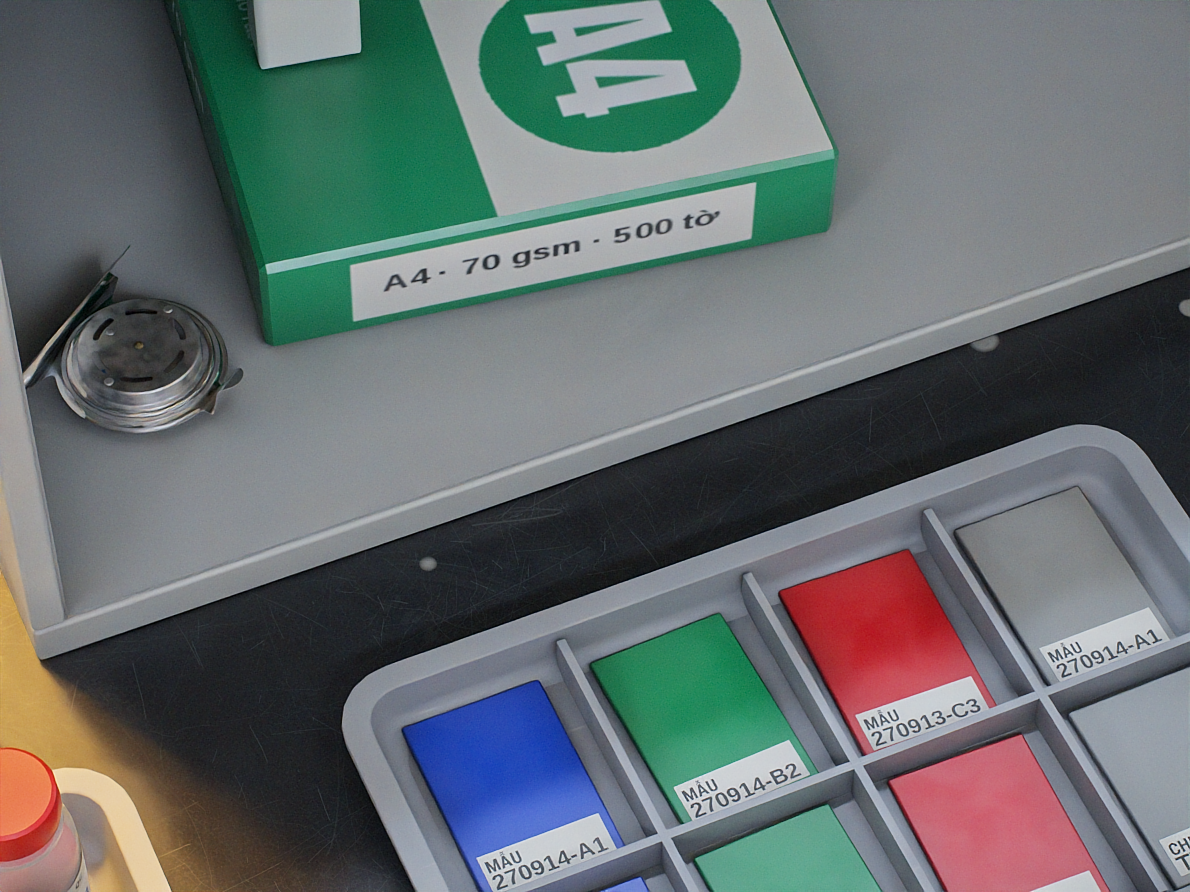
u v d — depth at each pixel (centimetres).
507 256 120.4
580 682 112.5
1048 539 117.9
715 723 113.0
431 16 124.8
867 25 131.3
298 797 111.8
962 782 111.8
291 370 120.3
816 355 121.2
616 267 122.6
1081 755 111.1
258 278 118.2
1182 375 123.4
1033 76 129.8
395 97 122.3
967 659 114.8
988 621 114.6
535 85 122.8
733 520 119.0
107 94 128.3
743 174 120.6
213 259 123.4
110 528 115.9
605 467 120.2
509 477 118.1
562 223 119.8
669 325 121.9
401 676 112.2
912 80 129.5
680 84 122.9
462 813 110.7
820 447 121.1
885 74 129.7
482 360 120.7
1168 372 123.5
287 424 118.8
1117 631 115.6
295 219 118.6
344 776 112.3
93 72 129.0
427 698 113.0
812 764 112.1
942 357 123.7
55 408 119.0
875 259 124.0
